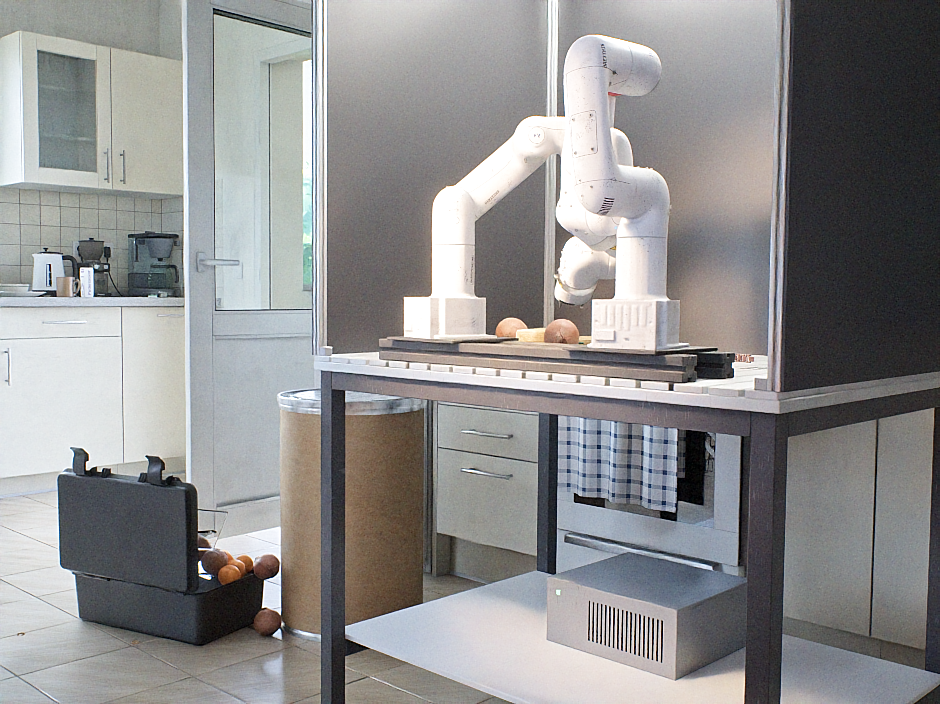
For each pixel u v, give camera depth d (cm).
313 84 205.1
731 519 256.3
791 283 136.3
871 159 152.8
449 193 187.2
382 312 221.5
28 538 385.6
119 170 509.1
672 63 233.4
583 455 278.4
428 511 338.2
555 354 165.3
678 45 232.1
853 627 238.9
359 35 213.2
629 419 155.3
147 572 269.0
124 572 273.0
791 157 134.6
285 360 402.6
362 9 213.4
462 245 187.7
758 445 140.4
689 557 266.4
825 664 196.7
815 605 245.2
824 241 142.8
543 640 209.0
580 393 160.5
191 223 365.1
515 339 191.8
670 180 235.0
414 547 283.6
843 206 146.6
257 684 244.0
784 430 140.4
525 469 308.1
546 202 258.5
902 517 230.0
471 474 324.0
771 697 141.5
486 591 243.1
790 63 133.9
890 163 157.9
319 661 259.5
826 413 149.6
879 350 158.4
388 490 274.7
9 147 484.7
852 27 145.9
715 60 225.7
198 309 369.0
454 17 232.8
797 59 134.4
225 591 275.4
